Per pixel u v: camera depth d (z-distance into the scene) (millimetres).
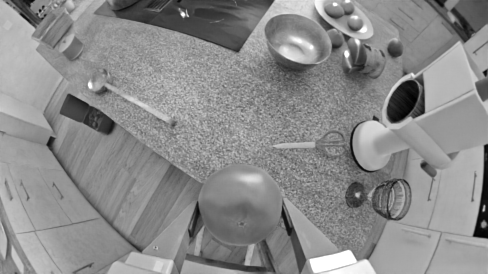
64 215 857
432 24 569
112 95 448
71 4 660
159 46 472
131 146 1393
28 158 991
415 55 945
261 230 97
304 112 369
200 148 377
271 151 356
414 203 702
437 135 111
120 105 434
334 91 372
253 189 101
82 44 537
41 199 789
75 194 1170
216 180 113
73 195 1136
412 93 169
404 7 705
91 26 581
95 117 1386
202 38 454
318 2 439
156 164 1325
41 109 1676
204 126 389
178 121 400
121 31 525
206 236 1137
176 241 87
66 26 605
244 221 98
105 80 466
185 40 465
